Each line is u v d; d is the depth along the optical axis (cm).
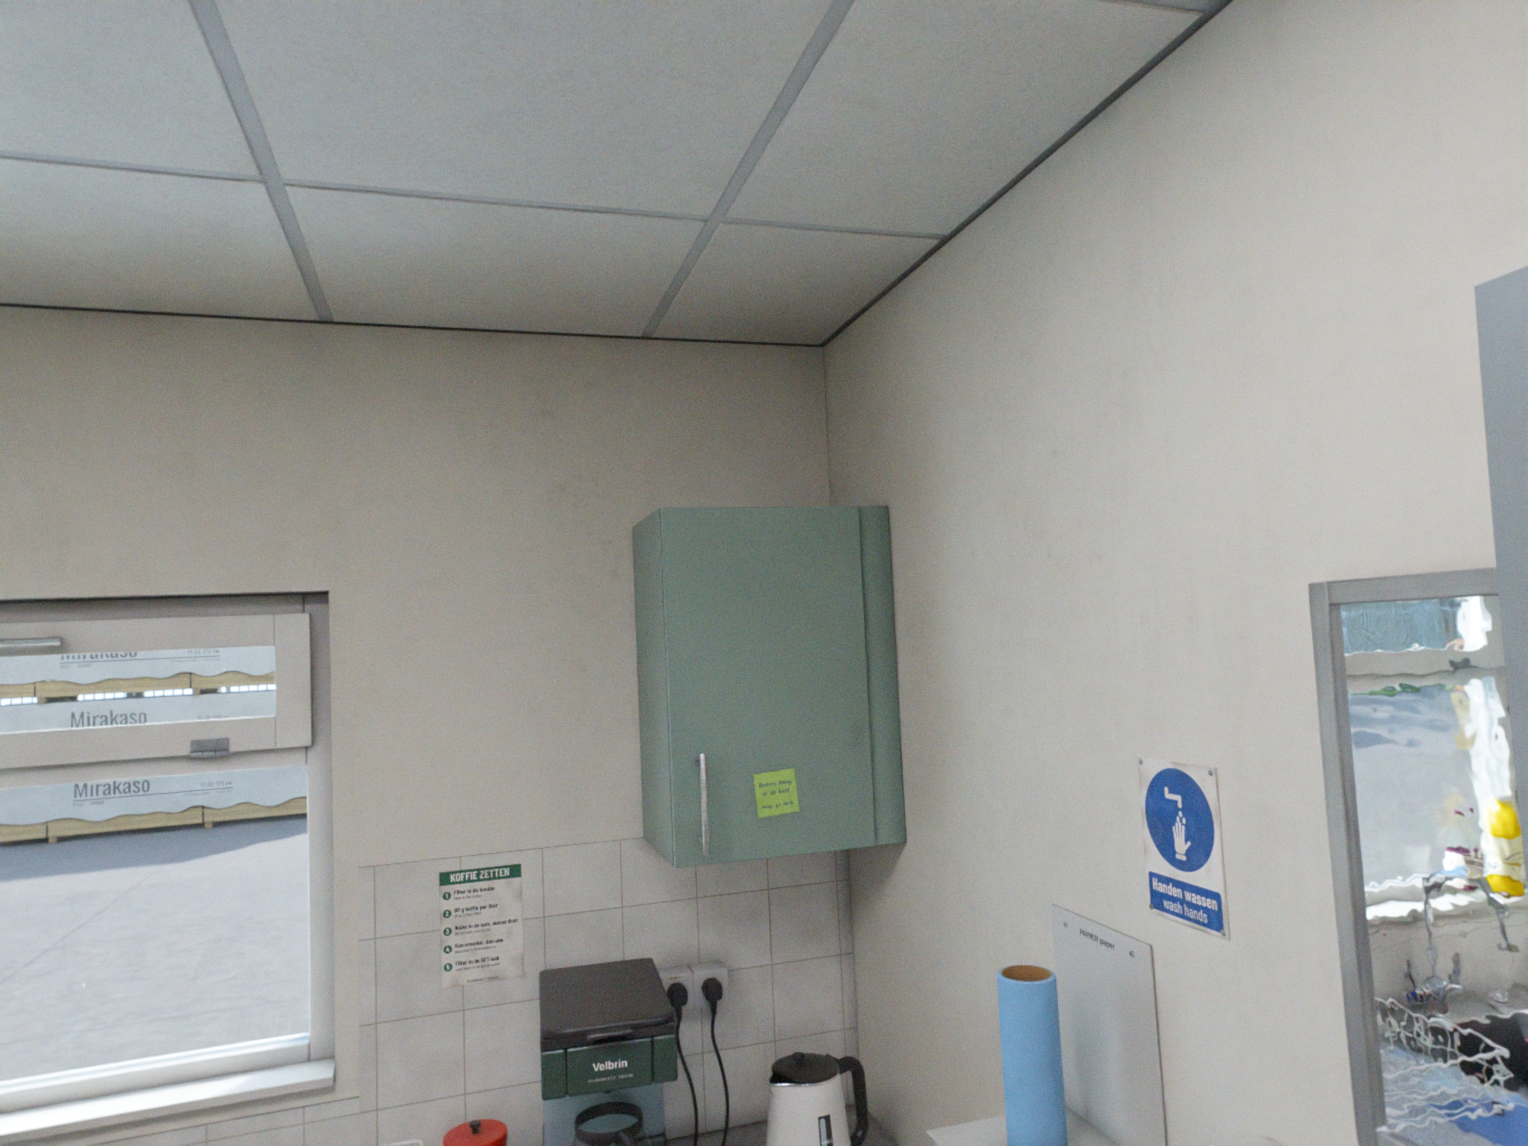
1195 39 111.9
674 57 111.8
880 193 147.8
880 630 189.2
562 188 141.7
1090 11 107.4
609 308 192.0
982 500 158.0
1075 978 137.1
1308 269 98.0
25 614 183.0
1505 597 56.7
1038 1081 124.7
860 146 133.5
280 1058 189.9
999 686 154.6
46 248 156.1
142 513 183.0
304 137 125.7
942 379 169.7
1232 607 108.3
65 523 179.5
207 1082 184.3
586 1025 160.7
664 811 182.0
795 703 182.3
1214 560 110.6
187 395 186.3
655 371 211.7
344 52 108.7
